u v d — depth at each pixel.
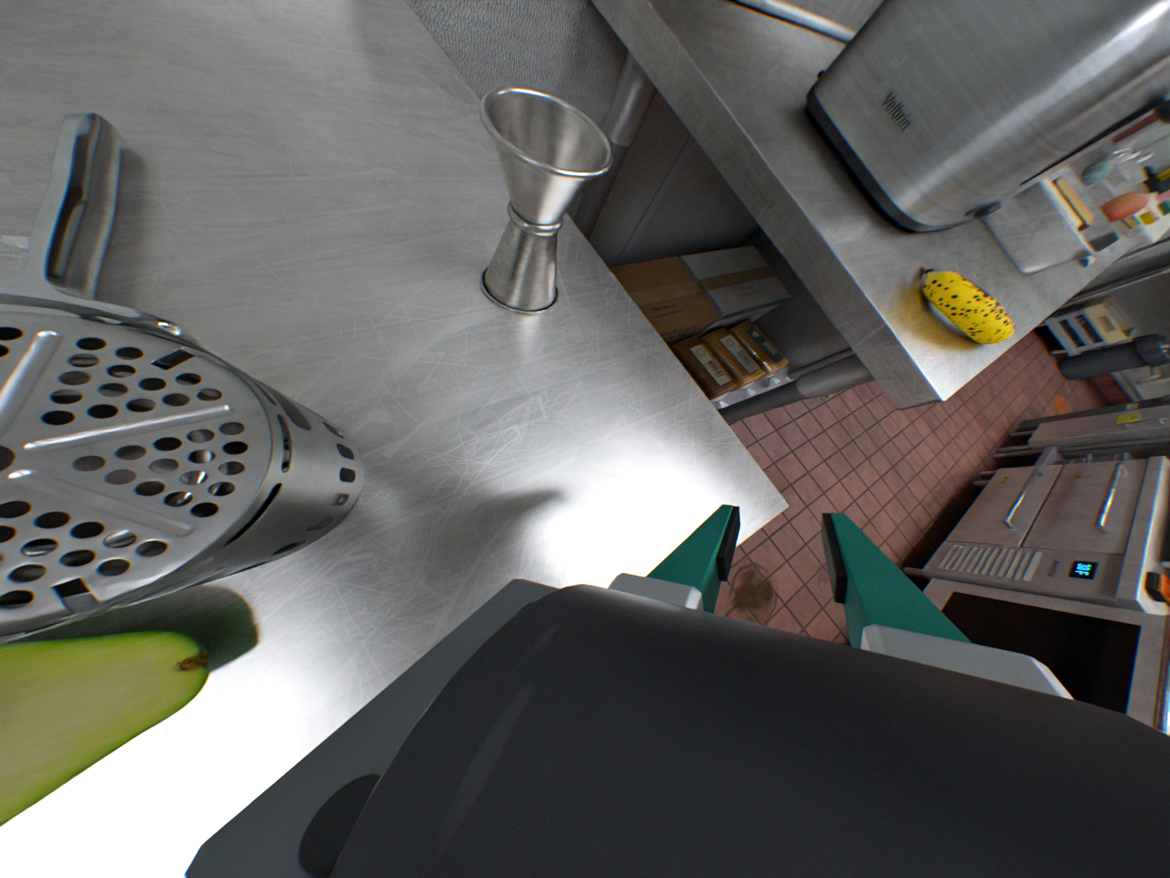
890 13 0.302
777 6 0.429
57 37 0.149
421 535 0.150
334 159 0.182
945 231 0.452
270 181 0.166
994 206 0.410
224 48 0.175
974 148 0.311
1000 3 0.261
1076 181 0.587
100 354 0.076
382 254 0.178
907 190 0.354
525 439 0.180
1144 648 0.885
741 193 0.352
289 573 0.131
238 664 0.119
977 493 2.024
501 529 0.164
